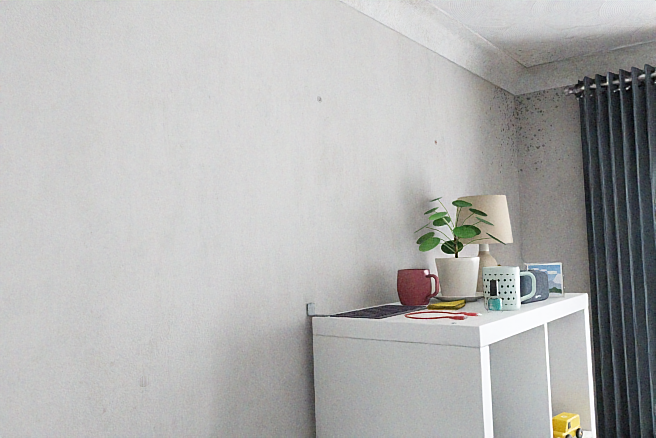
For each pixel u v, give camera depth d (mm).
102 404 907
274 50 1277
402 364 1152
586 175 2227
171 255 1027
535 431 1361
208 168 1107
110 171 942
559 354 1671
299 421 1270
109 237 934
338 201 1433
